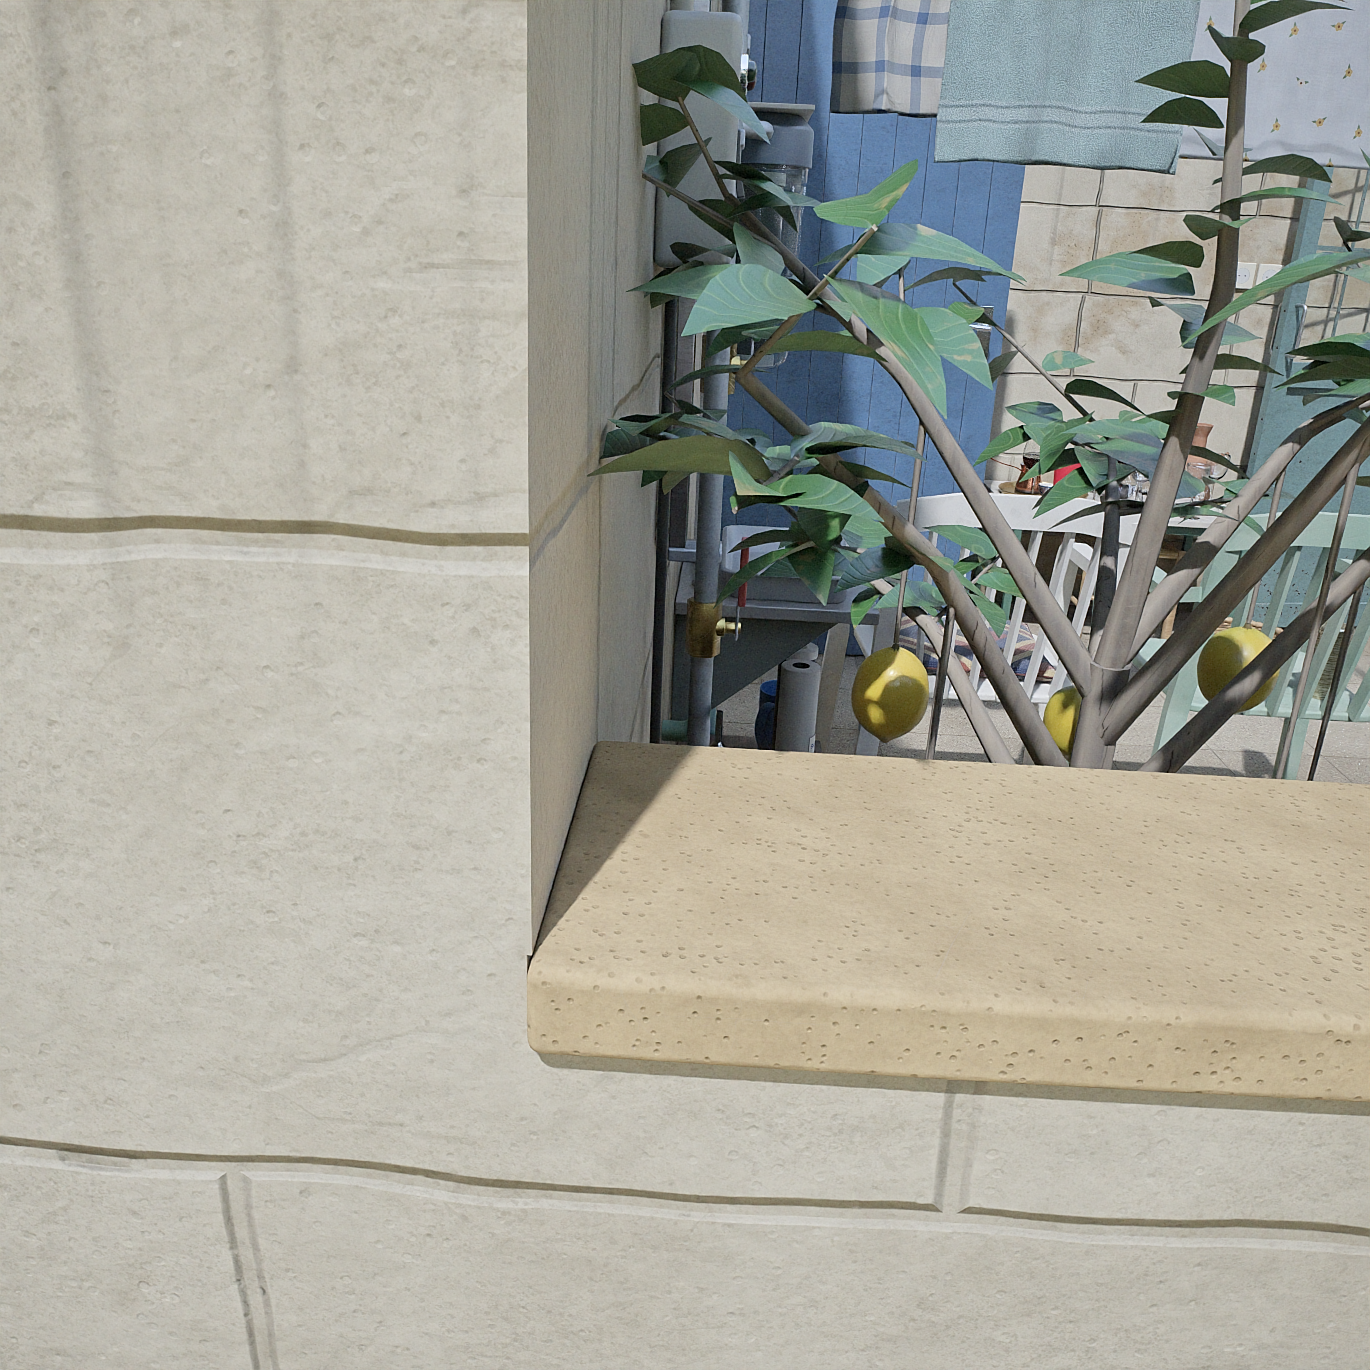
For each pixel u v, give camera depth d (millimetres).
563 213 412
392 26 326
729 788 581
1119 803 584
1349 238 906
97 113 338
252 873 432
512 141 335
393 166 339
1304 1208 468
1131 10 1821
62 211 348
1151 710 3305
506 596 387
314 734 409
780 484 504
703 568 1265
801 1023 430
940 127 1905
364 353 360
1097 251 3831
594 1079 460
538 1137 472
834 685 2595
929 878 506
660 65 651
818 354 3272
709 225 795
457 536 380
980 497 777
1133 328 3915
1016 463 4102
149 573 390
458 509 377
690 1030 434
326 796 418
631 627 878
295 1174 486
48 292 357
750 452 519
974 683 2128
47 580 393
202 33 328
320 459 373
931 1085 453
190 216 347
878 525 749
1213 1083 432
